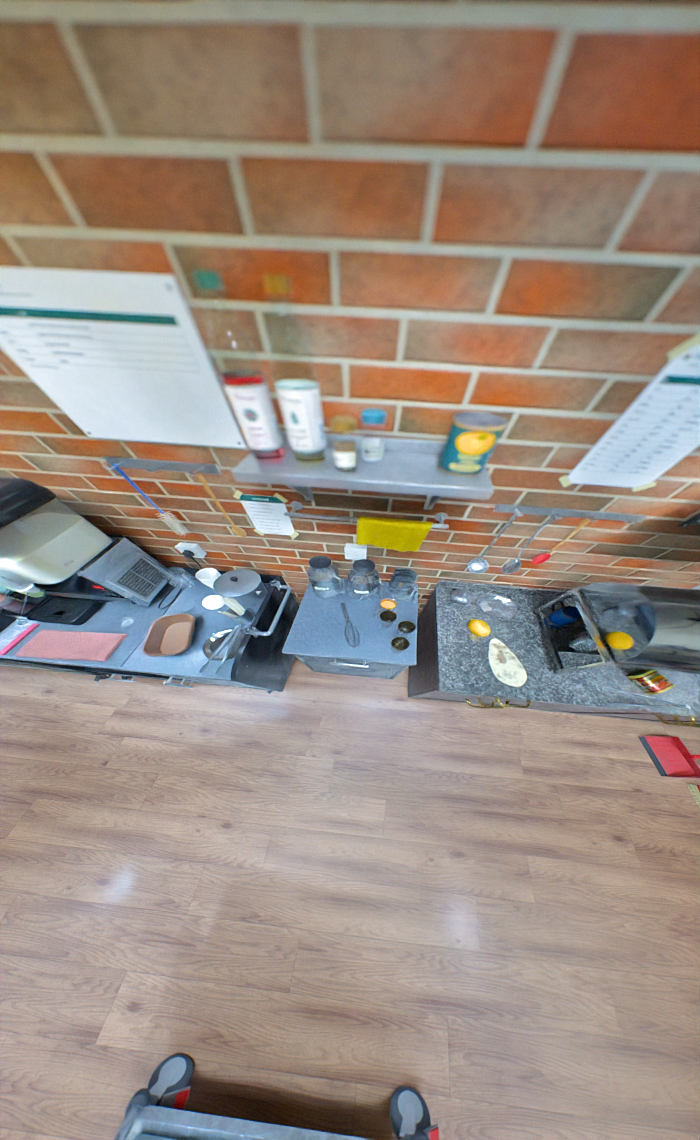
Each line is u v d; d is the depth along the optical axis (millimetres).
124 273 398
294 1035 886
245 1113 800
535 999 946
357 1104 814
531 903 1096
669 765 1437
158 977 951
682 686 932
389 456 609
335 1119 799
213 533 1027
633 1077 857
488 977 973
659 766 1431
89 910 1046
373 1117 802
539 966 993
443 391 506
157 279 400
